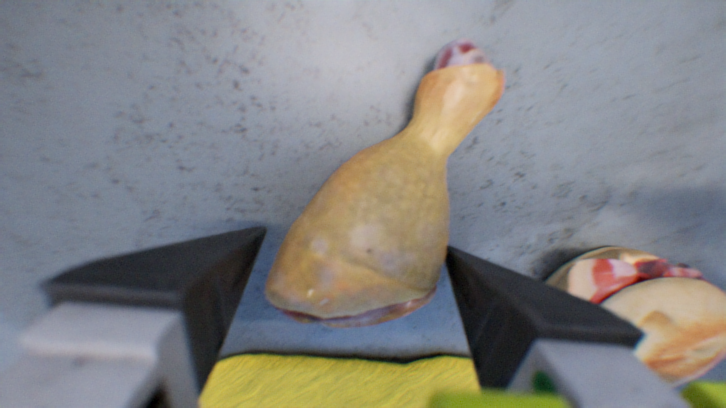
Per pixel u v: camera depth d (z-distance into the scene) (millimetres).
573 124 120
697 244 151
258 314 147
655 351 113
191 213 123
